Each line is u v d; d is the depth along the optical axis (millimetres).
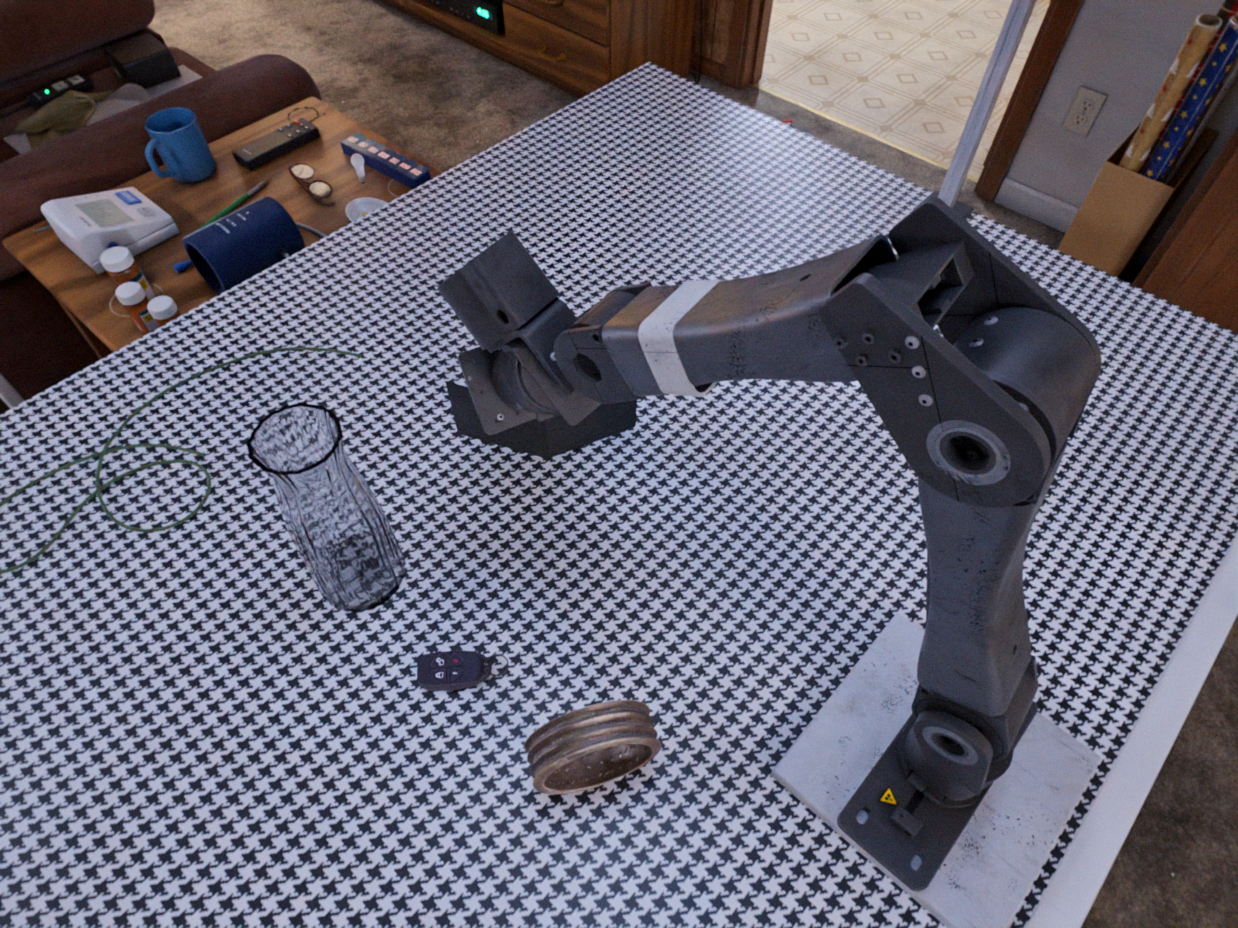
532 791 629
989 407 330
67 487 798
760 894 587
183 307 1189
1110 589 741
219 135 1509
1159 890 1292
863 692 667
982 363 346
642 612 722
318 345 920
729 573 747
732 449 835
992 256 362
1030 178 2295
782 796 628
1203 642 713
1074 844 612
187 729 655
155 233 1259
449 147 2544
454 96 2727
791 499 798
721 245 1035
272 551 756
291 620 714
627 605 726
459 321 946
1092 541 772
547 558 755
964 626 453
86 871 591
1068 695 680
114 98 1750
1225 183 1588
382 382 886
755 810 622
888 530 777
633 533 772
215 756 642
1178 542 772
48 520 774
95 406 862
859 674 676
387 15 3080
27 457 820
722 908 581
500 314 566
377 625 712
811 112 2691
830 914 580
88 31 1831
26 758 639
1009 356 345
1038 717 655
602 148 1166
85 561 748
